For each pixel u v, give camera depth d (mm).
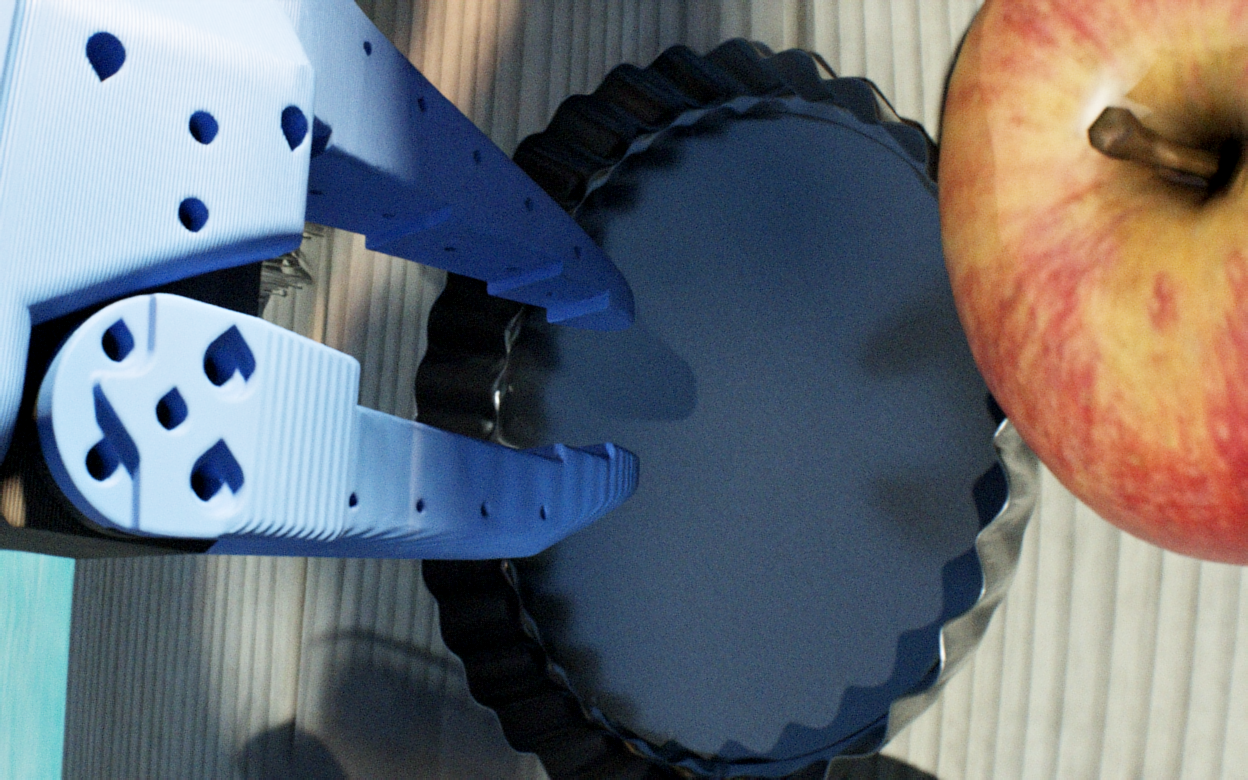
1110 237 94
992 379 110
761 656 188
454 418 239
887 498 175
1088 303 95
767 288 198
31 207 100
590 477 158
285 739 290
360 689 267
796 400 190
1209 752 132
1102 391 94
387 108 145
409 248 160
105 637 369
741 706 189
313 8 135
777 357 194
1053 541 155
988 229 104
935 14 180
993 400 163
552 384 234
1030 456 156
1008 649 157
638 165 224
